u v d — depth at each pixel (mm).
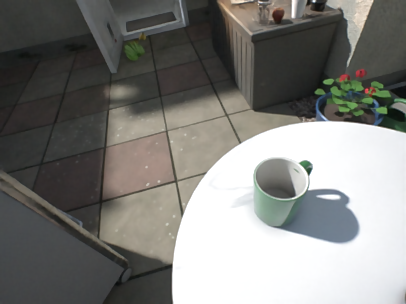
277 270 341
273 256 355
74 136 1742
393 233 355
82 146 1656
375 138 477
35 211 556
